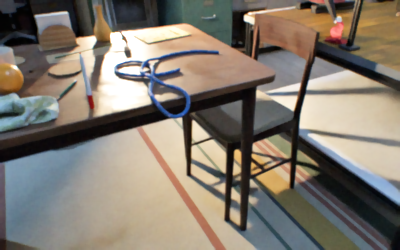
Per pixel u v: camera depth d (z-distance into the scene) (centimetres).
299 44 136.0
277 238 139.7
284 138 205.1
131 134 208.6
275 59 326.6
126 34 138.7
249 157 121.2
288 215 150.7
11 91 87.0
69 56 115.2
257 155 189.9
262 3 306.2
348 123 176.7
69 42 123.0
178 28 146.9
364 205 156.2
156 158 187.2
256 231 142.8
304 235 141.1
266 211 152.8
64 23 120.5
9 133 72.9
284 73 295.9
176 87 91.1
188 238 139.6
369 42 138.5
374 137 165.1
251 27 179.9
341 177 173.5
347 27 158.7
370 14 181.9
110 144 199.0
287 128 142.3
